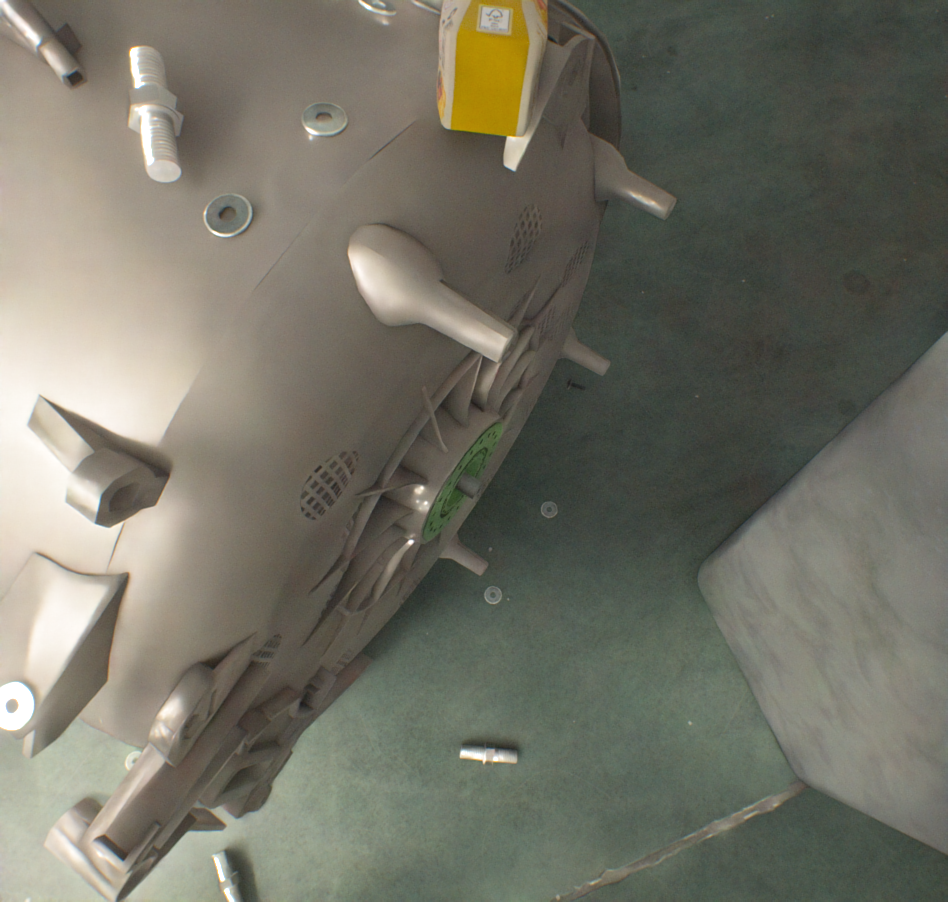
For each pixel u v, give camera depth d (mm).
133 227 259
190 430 256
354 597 473
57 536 272
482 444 466
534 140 336
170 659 304
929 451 307
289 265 259
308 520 302
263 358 258
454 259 300
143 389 254
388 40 312
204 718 328
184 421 255
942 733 387
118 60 279
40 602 275
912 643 380
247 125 271
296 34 298
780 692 610
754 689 677
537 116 306
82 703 296
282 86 280
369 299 270
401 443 370
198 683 309
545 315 498
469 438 440
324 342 266
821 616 474
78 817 335
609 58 404
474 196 301
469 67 258
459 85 264
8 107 273
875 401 352
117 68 278
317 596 383
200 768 332
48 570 276
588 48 313
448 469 433
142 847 320
